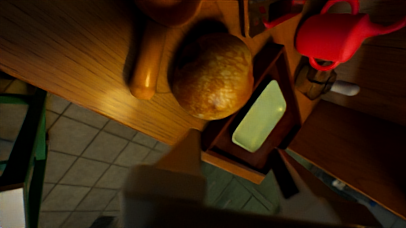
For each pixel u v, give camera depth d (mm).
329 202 63
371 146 446
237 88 153
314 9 287
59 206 985
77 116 829
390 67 328
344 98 491
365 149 450
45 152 642
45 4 100
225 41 151
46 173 860
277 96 312
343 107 523
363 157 445
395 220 1133
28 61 107
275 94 306
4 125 681
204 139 242
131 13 129
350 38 227
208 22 173
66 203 1004
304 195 74
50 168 861
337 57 251
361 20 221
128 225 54
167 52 161
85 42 120
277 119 353
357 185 426
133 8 128
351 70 394
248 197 1202
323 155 494
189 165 62
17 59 103
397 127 436
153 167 52
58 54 114
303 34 271
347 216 61
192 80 149
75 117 826
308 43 269
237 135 293
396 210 375
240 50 151
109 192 1166
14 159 317
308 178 80
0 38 96
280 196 88
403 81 334
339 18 238
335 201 65
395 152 417
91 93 137
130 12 128
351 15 231
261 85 280
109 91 144
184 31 162
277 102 331
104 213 1225
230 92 153
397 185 391
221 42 150
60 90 123
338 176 454
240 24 201
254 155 407
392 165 410
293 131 484
